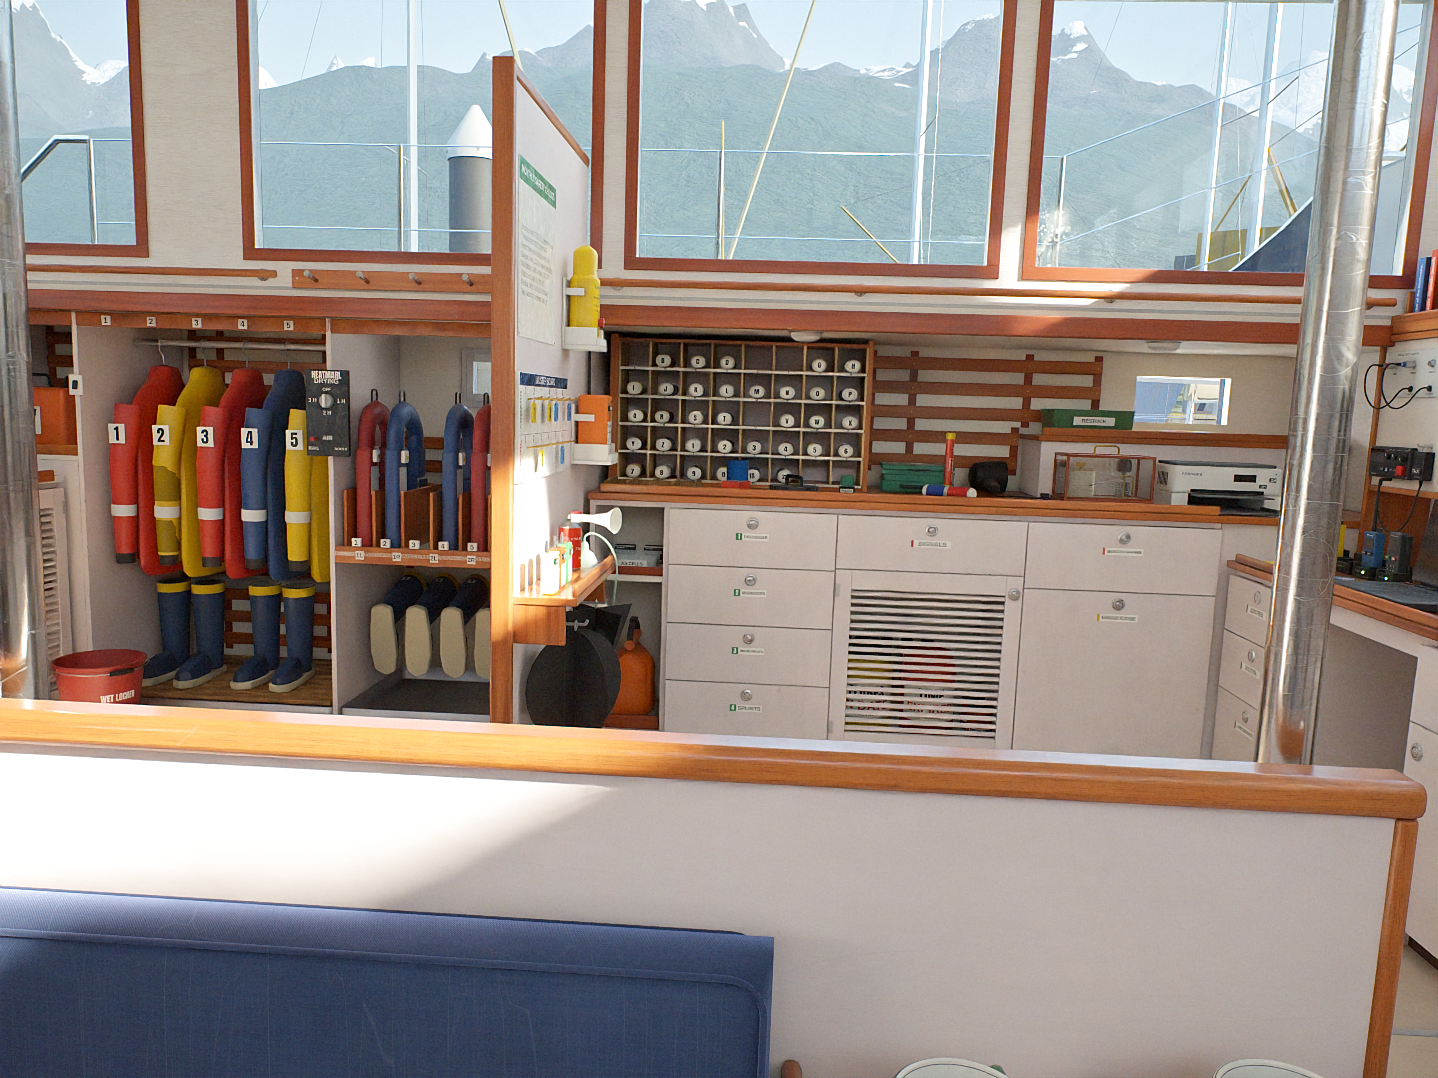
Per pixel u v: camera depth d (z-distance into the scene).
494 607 2.470
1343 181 0.674
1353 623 2.646
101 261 3.391
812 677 3.480
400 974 0.650
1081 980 0.691
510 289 2.368
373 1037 0.650
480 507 3.686
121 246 3.374
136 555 3.908
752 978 0.644
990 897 0.688
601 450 3.154
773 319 3.265
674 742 0.684
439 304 3.326
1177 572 3.356
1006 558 3.386
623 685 3.631
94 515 3.768
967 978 0.696
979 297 3.230
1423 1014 2.128
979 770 0.665
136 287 3.396
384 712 3.758
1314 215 0.693
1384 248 3.583
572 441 2.987
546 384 2.746
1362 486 3.658
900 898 0.692
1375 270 3.632
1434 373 2.952
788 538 3.423
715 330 3.599
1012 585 3.396
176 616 4.028
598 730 0.704
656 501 3.429
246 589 4.392
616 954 0.658
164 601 4.005
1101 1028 0.695
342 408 3.586
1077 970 0.691
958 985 0.697
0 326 0.746
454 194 7.986
